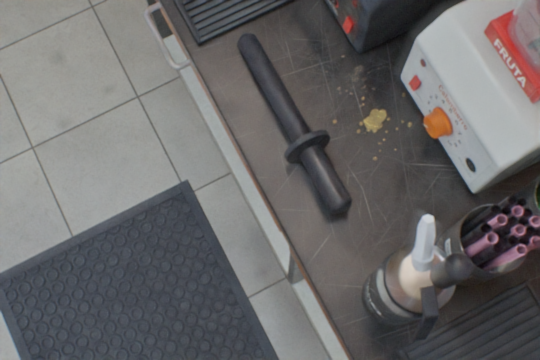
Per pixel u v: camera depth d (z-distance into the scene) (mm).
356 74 989
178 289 1807
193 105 1948
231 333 1774
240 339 1767
